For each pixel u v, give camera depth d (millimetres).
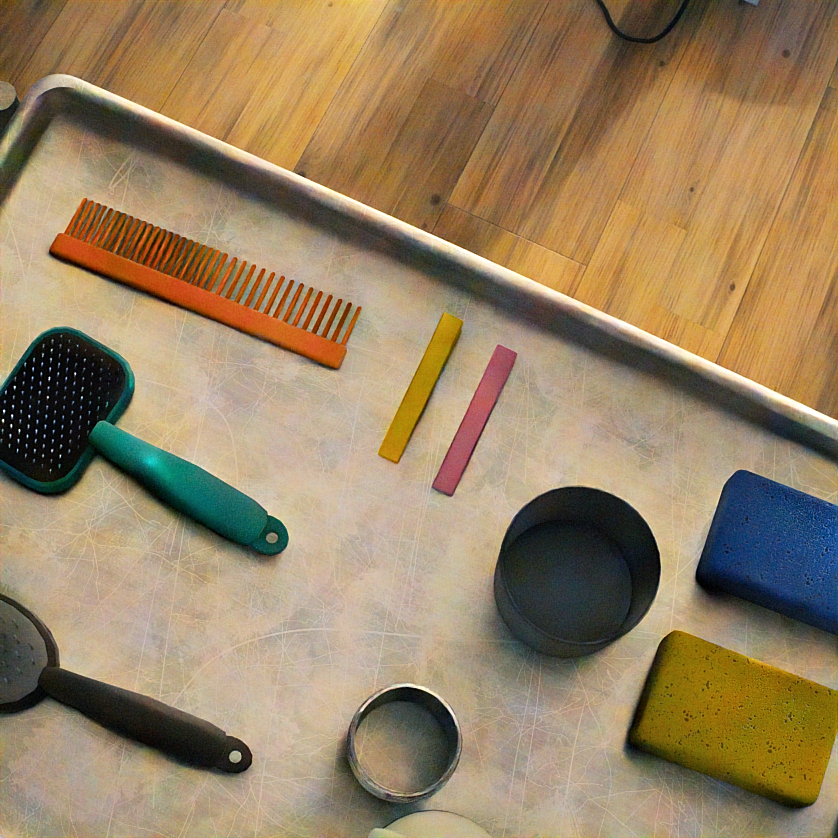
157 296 861
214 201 888
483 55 1902
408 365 861
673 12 1939
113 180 889
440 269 866
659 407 861
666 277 1816
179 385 850
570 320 848
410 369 860
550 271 1810
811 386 1781
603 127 1877
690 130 1883
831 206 1860
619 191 1850
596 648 779
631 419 858
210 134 1845
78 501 825
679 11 1857
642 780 793
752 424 859
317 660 805
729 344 1792
